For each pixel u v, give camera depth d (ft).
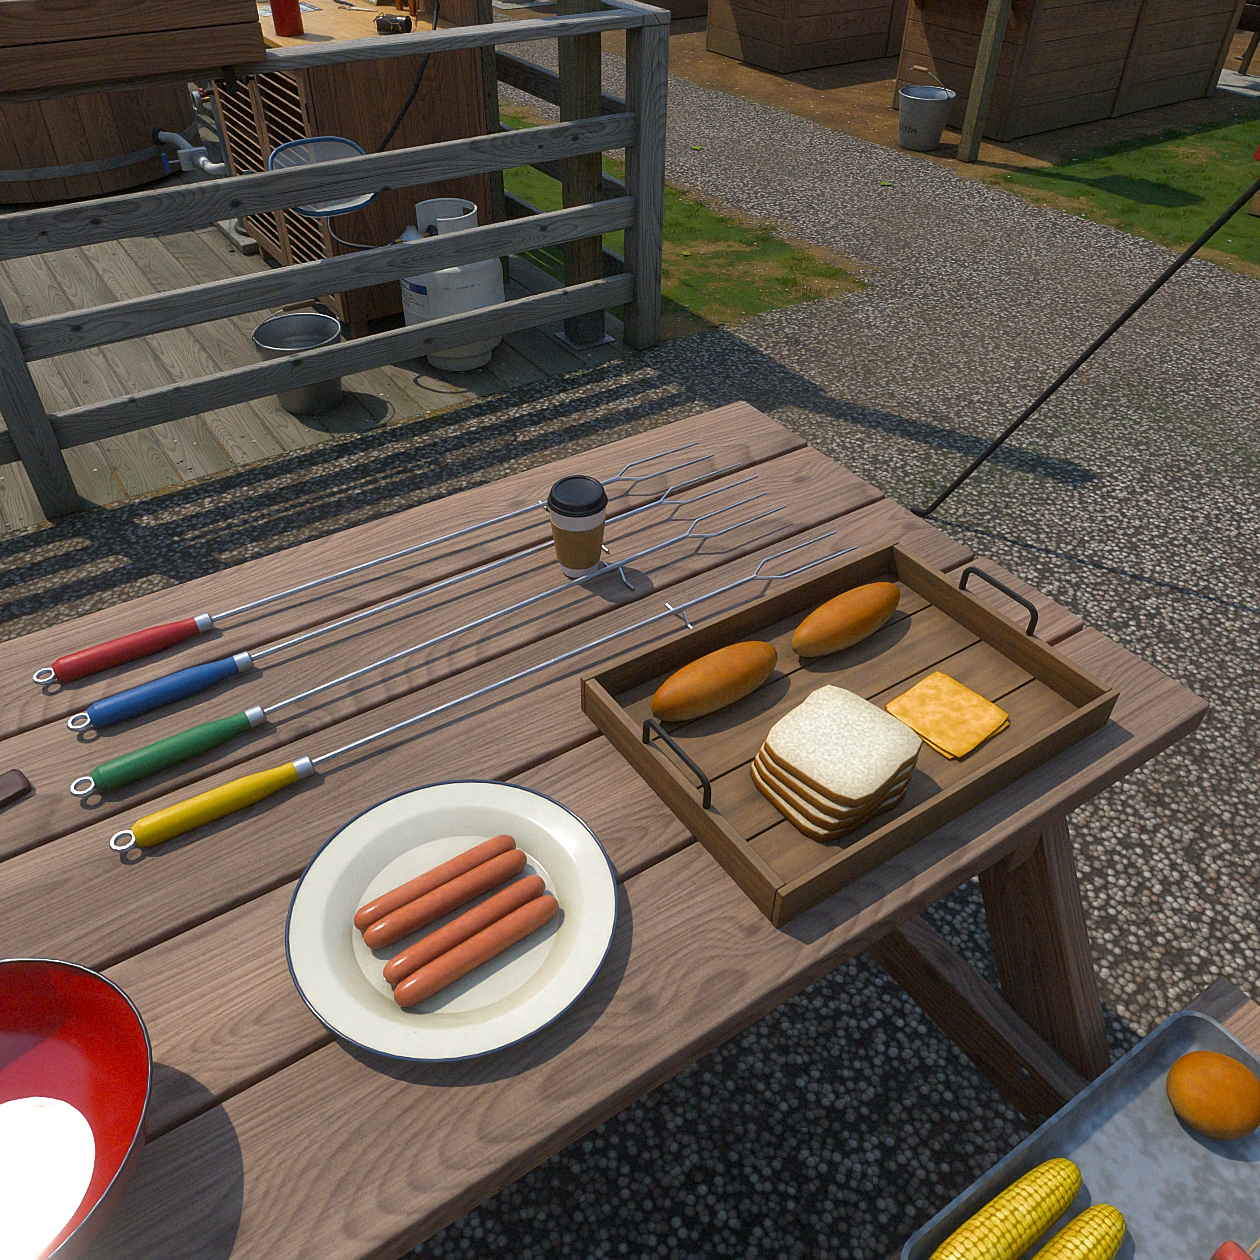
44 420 7.982
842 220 14.102
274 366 8.876
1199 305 12.026
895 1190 4.559
